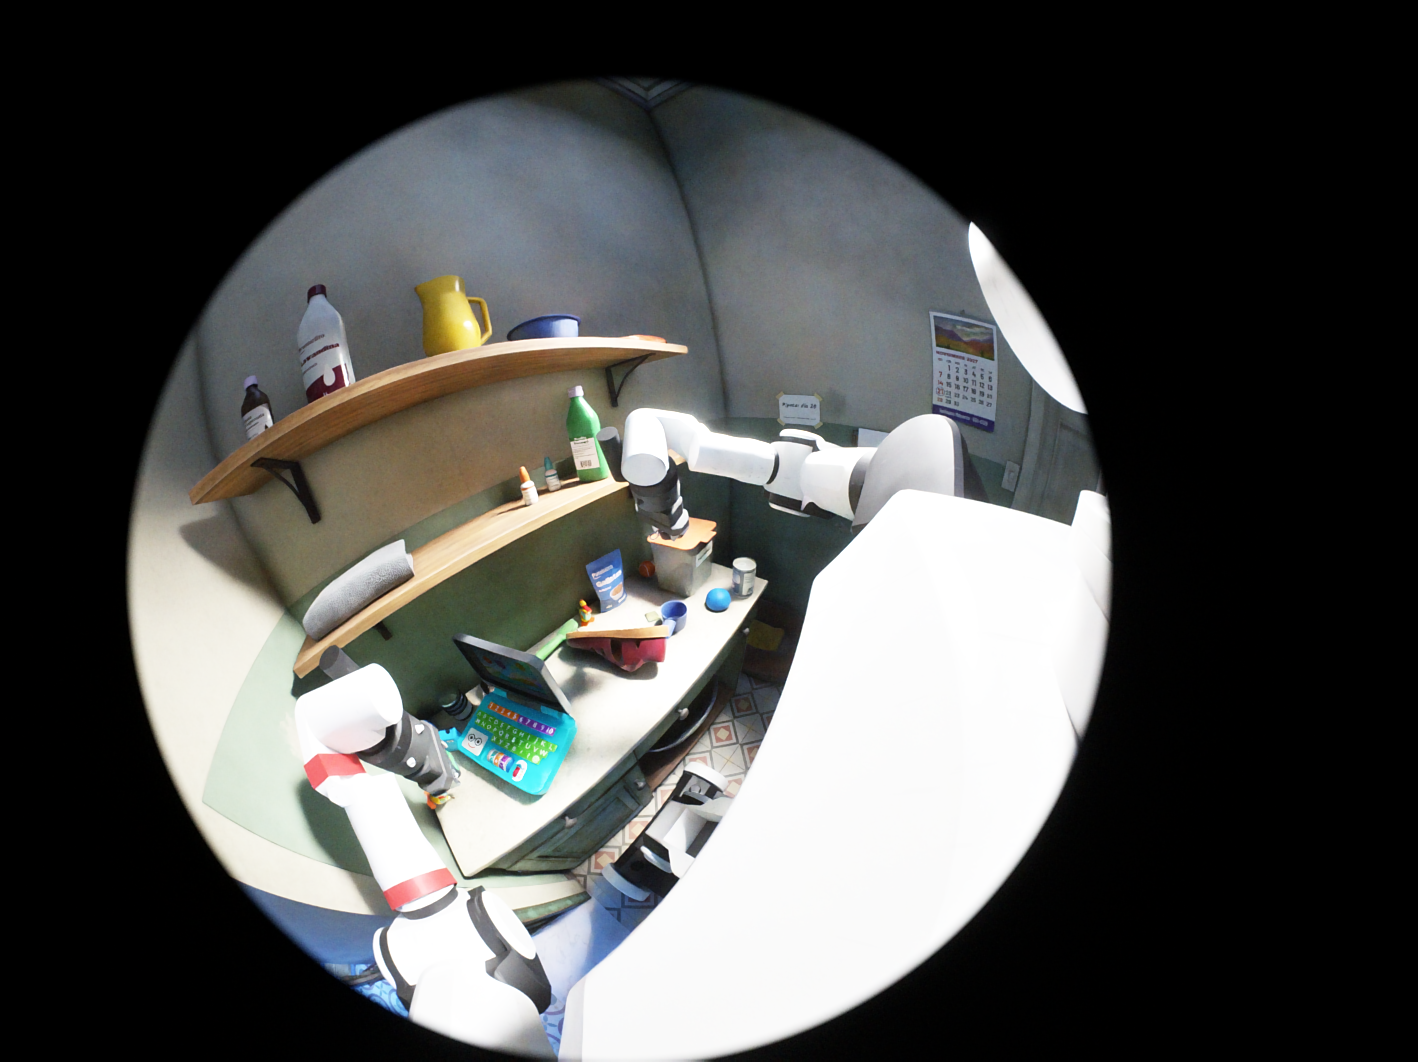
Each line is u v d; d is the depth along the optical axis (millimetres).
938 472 85
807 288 583
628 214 472
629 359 627
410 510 488
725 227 572
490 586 683
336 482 350
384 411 341
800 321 707
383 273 218
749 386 1070
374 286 223
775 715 65
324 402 182
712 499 1356
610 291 601
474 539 460
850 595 73
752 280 709
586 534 862
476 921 80
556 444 695
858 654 52
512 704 587
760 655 1289
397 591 352
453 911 84
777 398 1003
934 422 91
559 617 881
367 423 347
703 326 935
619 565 872
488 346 314
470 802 417
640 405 850
